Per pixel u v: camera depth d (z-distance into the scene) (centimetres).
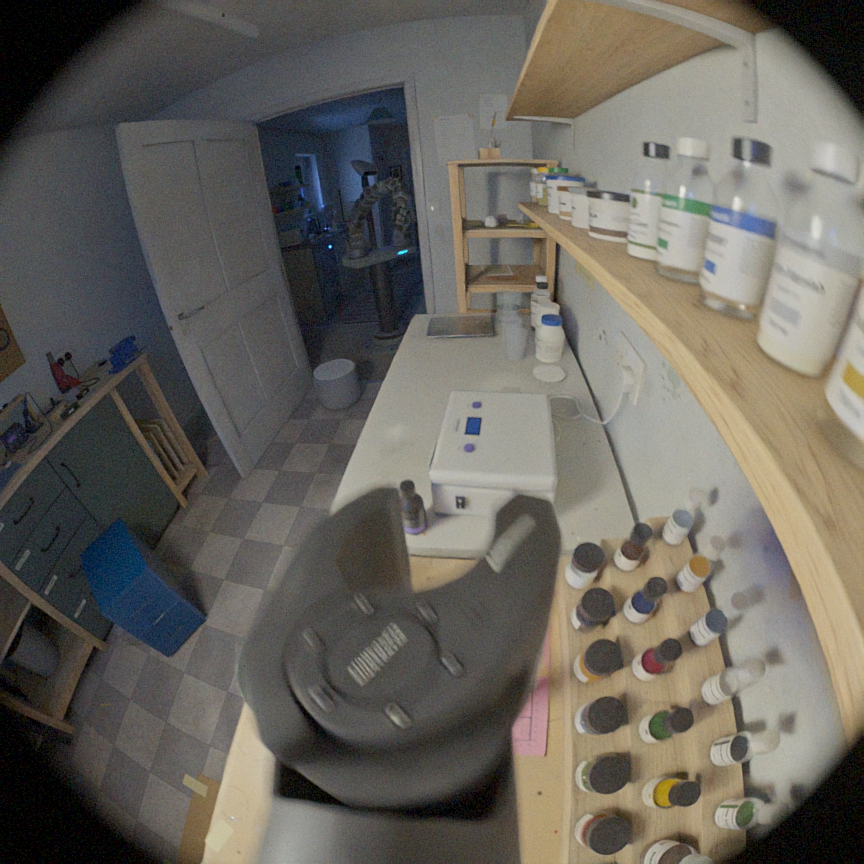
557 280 130.1
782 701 15.7
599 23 19.7
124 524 112.0
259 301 196.6
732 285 19.1
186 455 185.6
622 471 67.7
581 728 27.0
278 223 346.5
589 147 69.2
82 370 143.5
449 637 7.5
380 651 7.2
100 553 98.8
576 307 103.8
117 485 129.4
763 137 17.6
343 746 5.8
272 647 7.1
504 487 54.2
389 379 98.4
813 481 8.7
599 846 14.8
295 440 221.8
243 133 146.1
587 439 73.2
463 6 97.1
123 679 93.8
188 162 117.8
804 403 12.2
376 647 7.3
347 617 8.1
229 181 149.8
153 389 155.0
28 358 104.6
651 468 53.9
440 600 8.6
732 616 22.5
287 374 238.1
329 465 201.3
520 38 113.8
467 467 55.2
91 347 148.6
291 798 5.9
